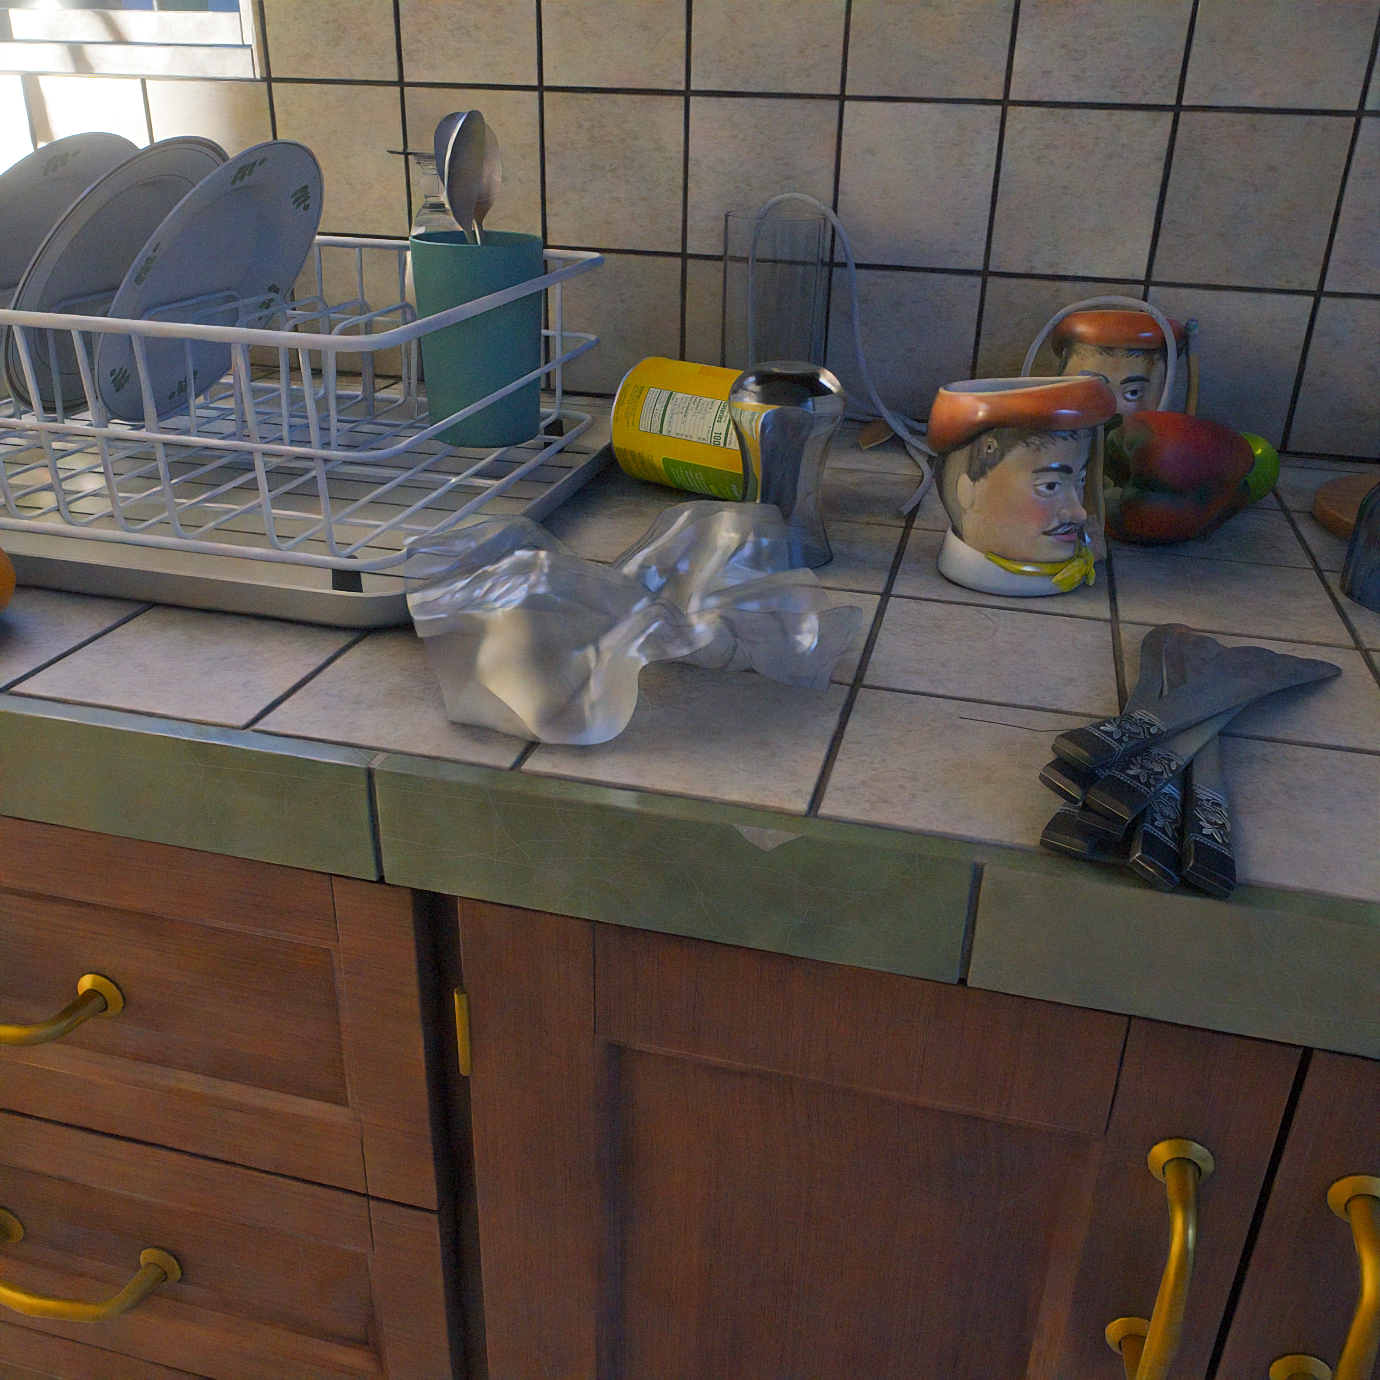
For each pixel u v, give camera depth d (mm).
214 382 835
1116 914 413
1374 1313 434
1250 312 865
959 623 600
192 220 707
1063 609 619
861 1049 491
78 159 739
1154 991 421
